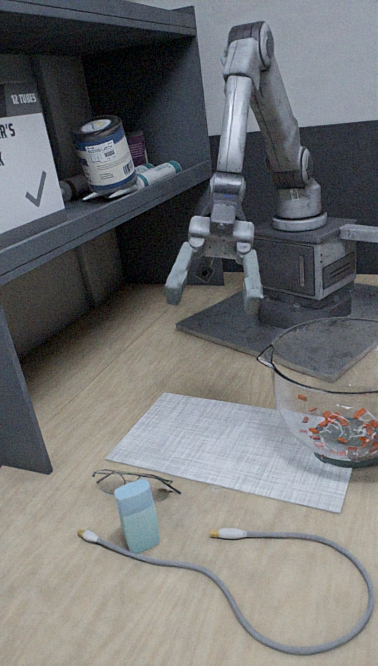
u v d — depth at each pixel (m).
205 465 0.788
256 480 0.745
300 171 1.013
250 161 1.473
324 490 0.710
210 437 0.851
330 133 1.359
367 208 1.408
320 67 1.304
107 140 1.009
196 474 0.772
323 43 1.278
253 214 1.540
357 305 1.231
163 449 0.837
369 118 1.314
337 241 1.101
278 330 1.159
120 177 1.064
